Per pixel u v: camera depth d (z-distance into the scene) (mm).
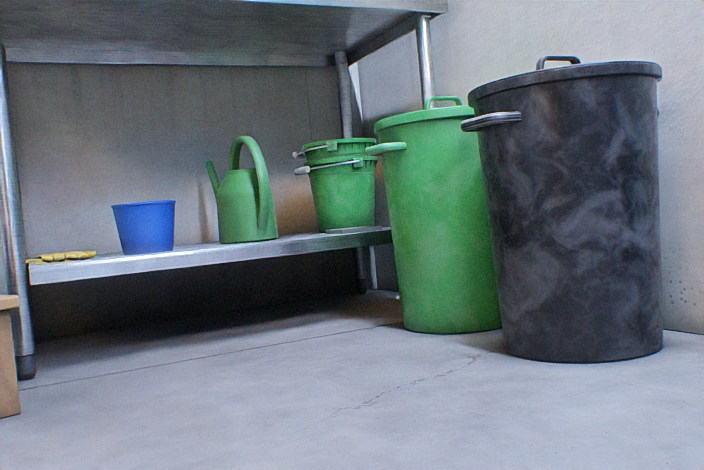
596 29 1335
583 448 711
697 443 699
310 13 1731
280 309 1999
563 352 1066
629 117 1031
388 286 2228
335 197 1827
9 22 1596
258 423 900
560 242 1048
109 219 1924
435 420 845
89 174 1903
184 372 1257
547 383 966
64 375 1332
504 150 1092
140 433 905
